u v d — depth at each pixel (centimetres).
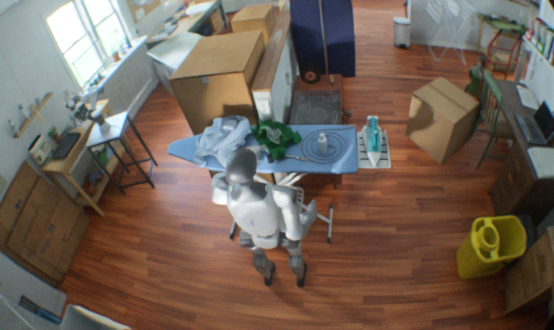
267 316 185.4
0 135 174.4
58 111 249.0
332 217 229.4
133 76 375.2
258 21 235.1
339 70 262.9
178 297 204.5
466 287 161.7
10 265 152.8
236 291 202.1
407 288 176.6
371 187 240.3
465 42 357.1
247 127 166.8
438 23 350.6
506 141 236.3
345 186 246.5
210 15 465.4
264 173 236.9
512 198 158.0
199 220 250.7
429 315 158.1
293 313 183.8
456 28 345.3
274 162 160.9
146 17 384.6
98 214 275.9
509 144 231.4
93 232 260.6
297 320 179.7
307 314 181.4
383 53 379.2
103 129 235.2
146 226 255.6
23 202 197.7
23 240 187.6
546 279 93.4
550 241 97.7
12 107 186.3
